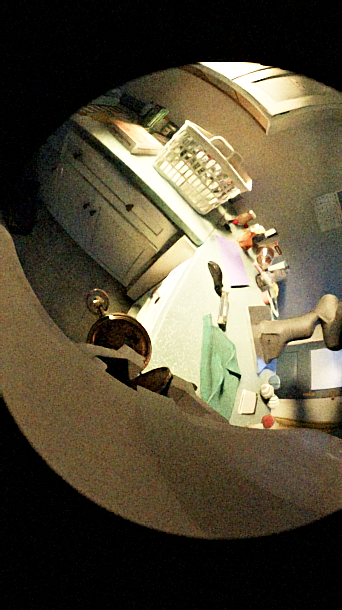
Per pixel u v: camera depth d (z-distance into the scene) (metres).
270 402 0.545
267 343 0.602
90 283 0.732
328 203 0.628
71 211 0.368
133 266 0.673
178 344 0.297
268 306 0.804
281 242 1.000
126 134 0.162
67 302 0.564
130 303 0.986
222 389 0.359
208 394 0.292
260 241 0.947
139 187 0.336
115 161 0.213
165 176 0.352
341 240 0.801
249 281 0.702
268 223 0.903
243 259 0.714
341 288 1.167
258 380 0.546
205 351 0.331
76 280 0.638
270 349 0.597
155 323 0.294
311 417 1.041
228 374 0.398
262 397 0.544
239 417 0.385
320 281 1.189
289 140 0.382
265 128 0.343
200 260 0.430
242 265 0.657
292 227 0.873
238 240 0.704
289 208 0.766
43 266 0.399
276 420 1.187
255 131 0.386
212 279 0.457
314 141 0.325
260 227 0.771
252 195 0.761
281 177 0.609
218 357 0.363
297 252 1.028
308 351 1.622
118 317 0.072
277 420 1.180
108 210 0.396
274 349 0.585
